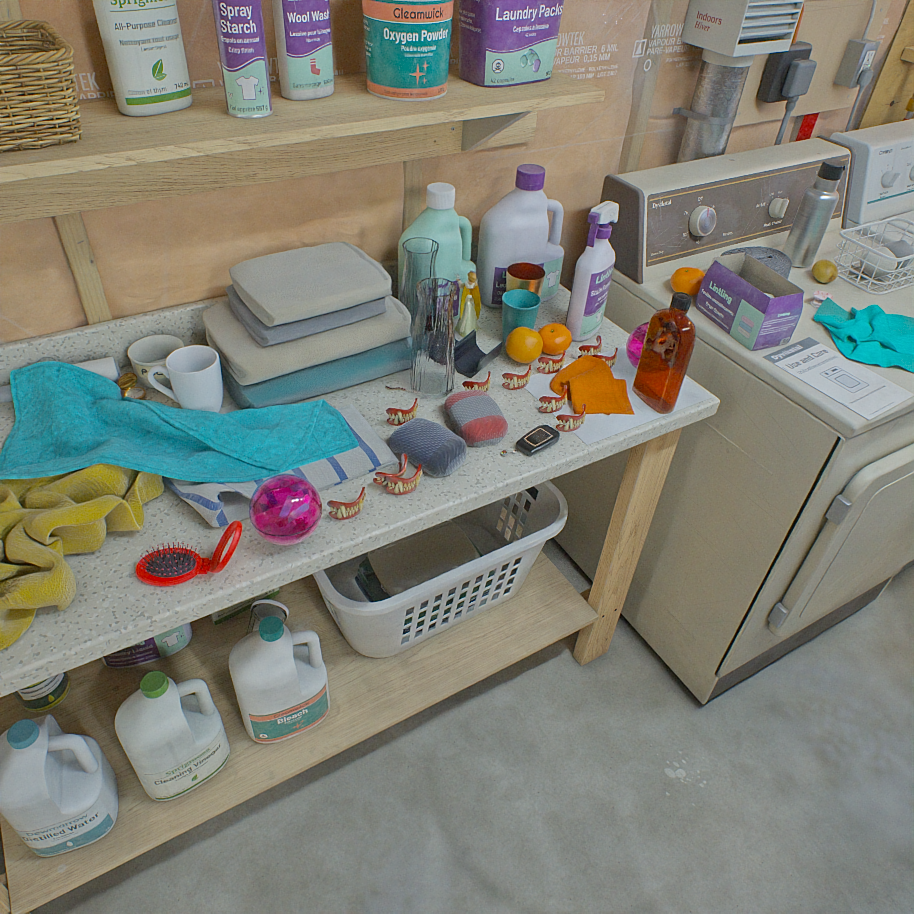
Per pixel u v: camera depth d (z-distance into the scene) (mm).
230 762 1407
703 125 1619
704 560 1604
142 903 1419
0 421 1195
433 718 1741
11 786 1131
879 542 1548
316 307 1171
